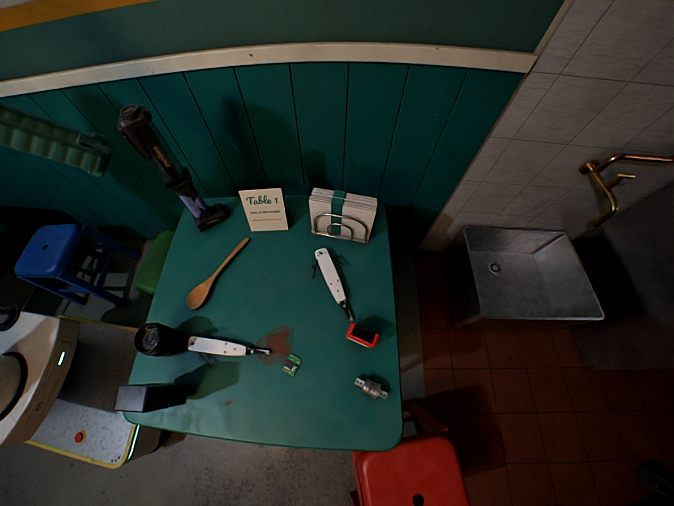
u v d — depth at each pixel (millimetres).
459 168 789
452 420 948
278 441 402
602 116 556
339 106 639
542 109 569
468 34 454
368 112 647
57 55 527
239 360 478
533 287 1157
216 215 629
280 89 605
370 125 684
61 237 999
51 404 584
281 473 887
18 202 1196
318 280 559
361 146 758
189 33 493
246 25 479
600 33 408
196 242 625
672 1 346
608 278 926
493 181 830
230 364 474
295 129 719
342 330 501
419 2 418
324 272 546
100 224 1366
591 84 494
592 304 890
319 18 461
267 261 588
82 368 860
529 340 1084
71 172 937
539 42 444
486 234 1123
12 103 639
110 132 742
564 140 639
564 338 1072
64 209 1232
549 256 1136
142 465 902
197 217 604
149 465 902
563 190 821
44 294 1335
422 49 480
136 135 370
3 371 521
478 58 479
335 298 527
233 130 731
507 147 693
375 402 428
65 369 627
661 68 438
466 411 960
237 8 450
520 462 844
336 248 597
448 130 665
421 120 649
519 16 412
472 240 1185
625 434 848
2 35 481
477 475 838
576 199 854
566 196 846
